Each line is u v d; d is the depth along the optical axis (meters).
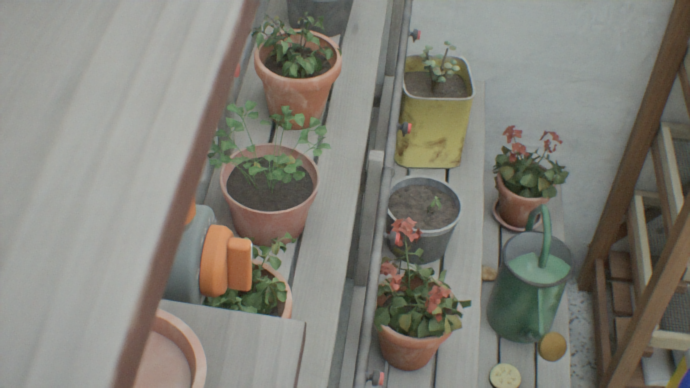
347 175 1.306
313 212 1.251
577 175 2.059
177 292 0.674
